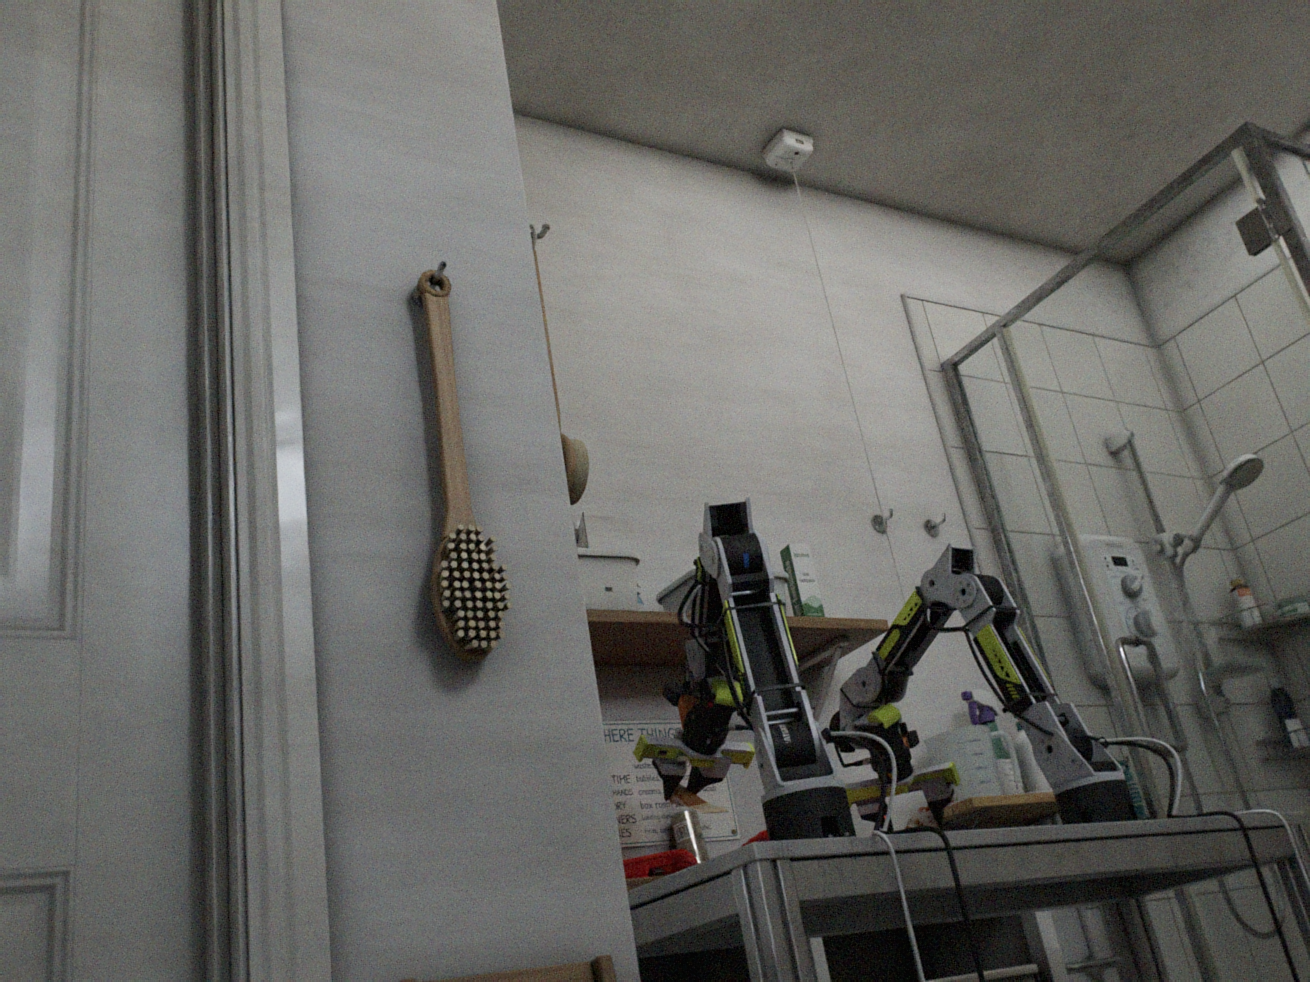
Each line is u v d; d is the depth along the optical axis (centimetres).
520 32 251.9
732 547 157.0
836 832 135.1
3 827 99.7
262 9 140.0
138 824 104.6
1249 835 157.7
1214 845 152.7
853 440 279.3
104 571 112.4
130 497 116.5
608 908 114.9
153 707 109.3
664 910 123.4
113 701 107.9
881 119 293.8
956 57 279.3
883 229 319.7
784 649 151.0
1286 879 163.4
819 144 298.1
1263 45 292.8
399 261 135.9
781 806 136.0
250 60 135.8
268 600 110.1
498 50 158.4
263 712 105.7
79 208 127.6
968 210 332.3
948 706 257.9
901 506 277.5
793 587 236.6
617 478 241.7
